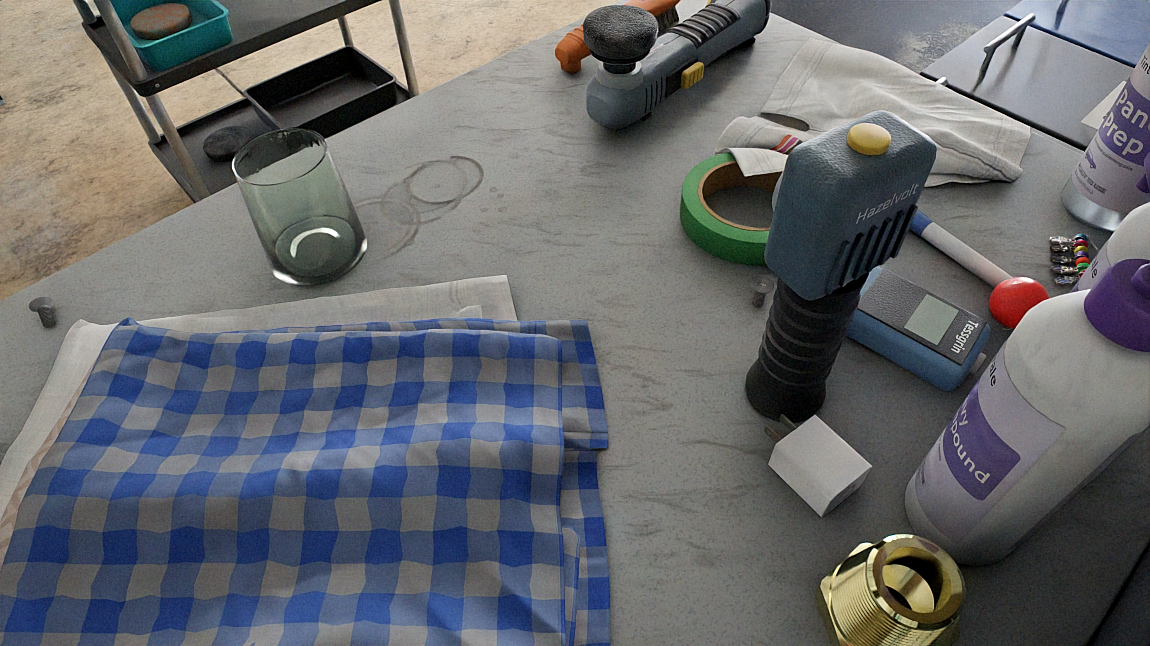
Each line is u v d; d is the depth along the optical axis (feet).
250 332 1.534
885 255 1.133
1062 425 0.915
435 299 1.640
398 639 1.089
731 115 2.118
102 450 1.271
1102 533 1.273
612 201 1.885
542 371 1.461
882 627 1.060
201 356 1.454
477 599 1.162
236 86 7.742
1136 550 1.250
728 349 1.565
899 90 2.167
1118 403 0.861
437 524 1.211
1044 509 1.064
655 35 1.856
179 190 6.613
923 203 1.852
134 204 6.505
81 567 1.155
